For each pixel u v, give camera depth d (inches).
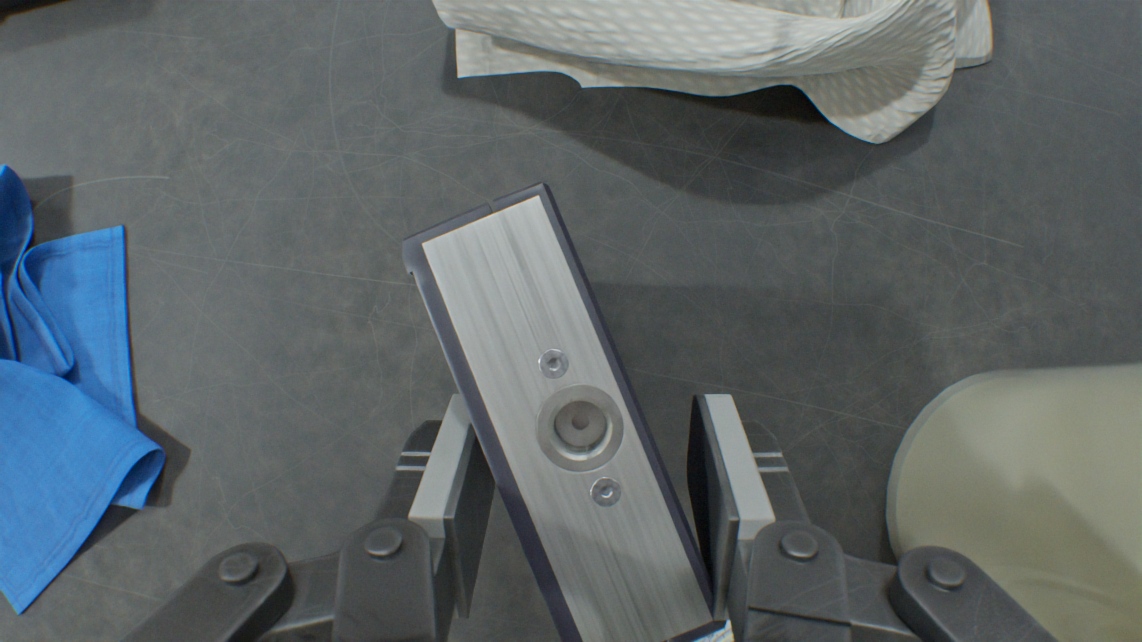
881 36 7.09
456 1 7.93
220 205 8.96
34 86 9.20
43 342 8.58
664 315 8.70
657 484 3.92
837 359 8.60
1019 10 8.87
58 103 9.16
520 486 3.94
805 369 8.60
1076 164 8.69
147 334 8.86
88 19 9.25
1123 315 8.52
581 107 8.92
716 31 7.39
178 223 8.96
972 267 8.63
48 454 8.36
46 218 9.03
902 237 8.69
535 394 3.97
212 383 8.79
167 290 8.90
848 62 7.49
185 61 9.13
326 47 9.08
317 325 8.80
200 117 9.06
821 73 7.98
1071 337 8.52
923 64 7.87
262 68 9.09
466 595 3.85
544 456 3.95
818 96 8.39
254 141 9.01
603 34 7.69
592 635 3.87
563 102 8.93
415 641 2.56
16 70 9.23
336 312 8.81
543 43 8.07
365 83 9.02
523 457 3.95
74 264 8.87
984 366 8.53
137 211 8.99
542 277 4.02
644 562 3.89
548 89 8.95
